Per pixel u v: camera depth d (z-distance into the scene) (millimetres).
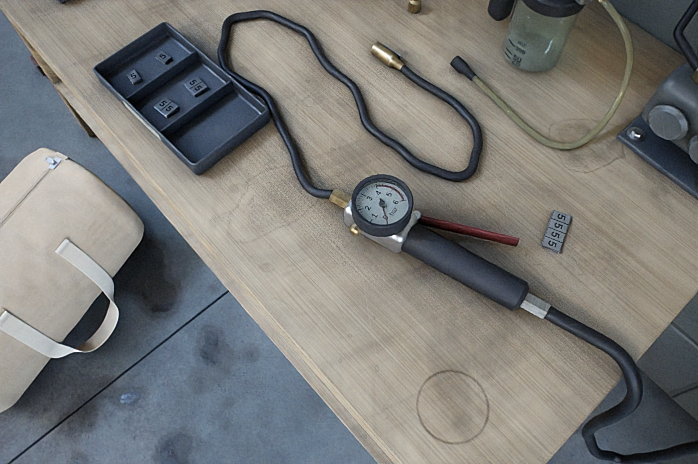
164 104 675
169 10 755
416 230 571
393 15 747
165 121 669
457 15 747
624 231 605
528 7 626
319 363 545
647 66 706
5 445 1193
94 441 1197
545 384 534
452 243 567
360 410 525
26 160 1189
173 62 709
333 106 681
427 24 740
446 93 676
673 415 1210
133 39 733
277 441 1195
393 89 692
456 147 654
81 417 1219
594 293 574
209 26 741
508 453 507
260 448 1189
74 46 728
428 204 621
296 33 734
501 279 547
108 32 739
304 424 1210
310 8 754
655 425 1202
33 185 1138
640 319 561
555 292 575
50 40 734
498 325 560
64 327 1175
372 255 595
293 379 1252
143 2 762
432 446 511
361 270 587
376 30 736
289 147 644
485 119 671
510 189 629
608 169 639
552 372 539
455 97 686
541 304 544
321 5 756
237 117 670
